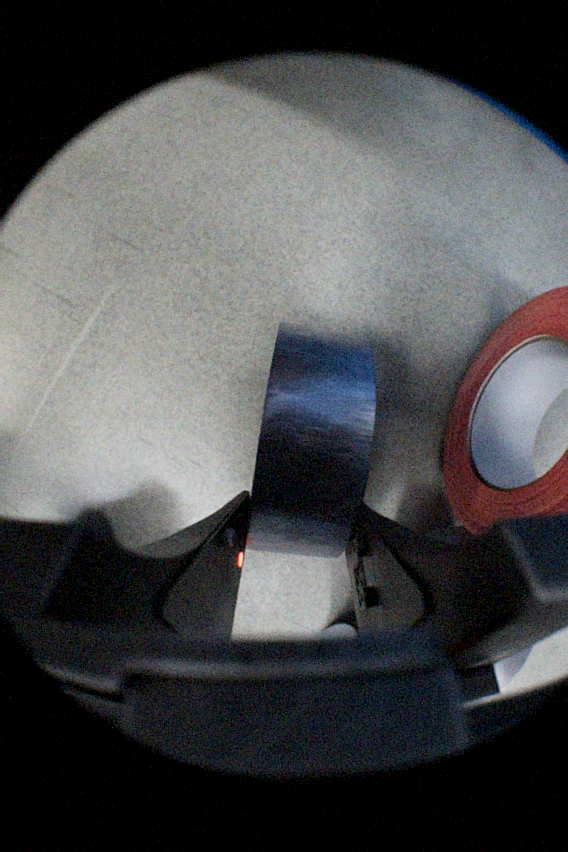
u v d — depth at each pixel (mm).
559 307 140
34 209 192
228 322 205
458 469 189
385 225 218
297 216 211
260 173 209
